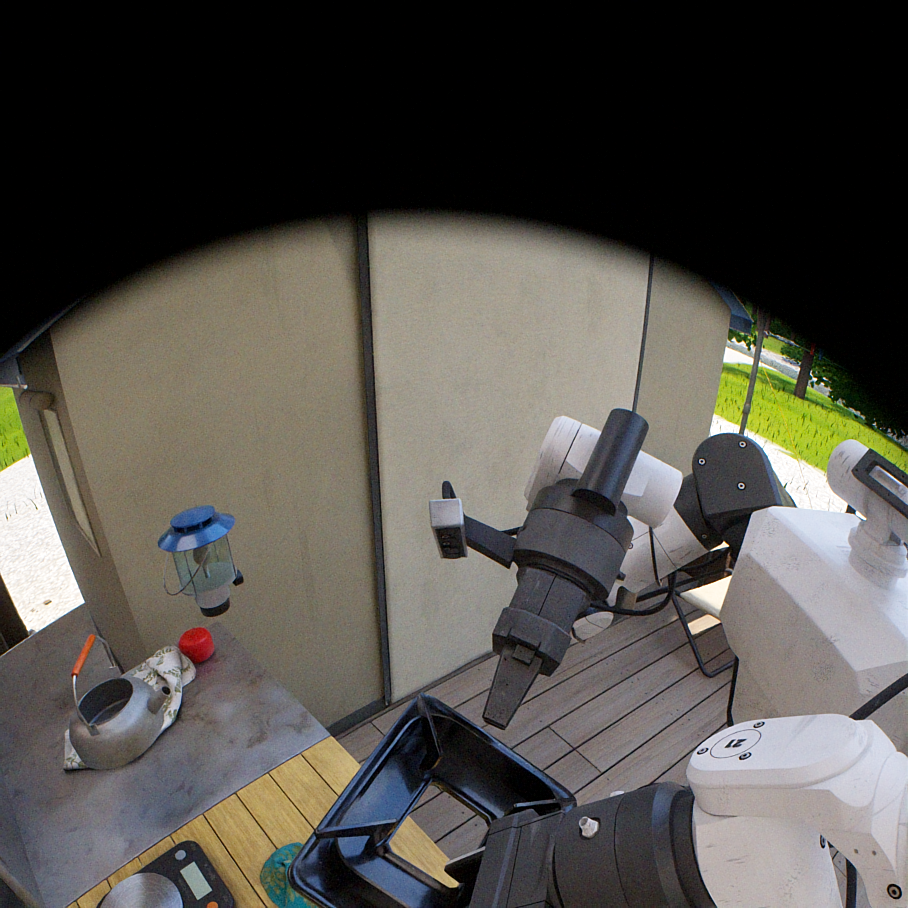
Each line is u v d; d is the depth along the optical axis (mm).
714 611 1894
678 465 1894
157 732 816
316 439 1101
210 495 1066
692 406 1632
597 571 414
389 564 1523
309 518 1273
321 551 1374
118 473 881
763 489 437
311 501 1236
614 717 1990
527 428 1373
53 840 888
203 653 1059
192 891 813
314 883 481
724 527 507
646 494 401
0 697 903
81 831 895
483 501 1531
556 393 1305
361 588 1553
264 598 1382
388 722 1980
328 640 1629
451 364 1077
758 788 242
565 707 2011
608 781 1853
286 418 1013
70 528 1455
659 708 2018
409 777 535
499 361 1127
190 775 941
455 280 850
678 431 1719
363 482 1273
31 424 1227
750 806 253
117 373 695
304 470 1154
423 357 1023
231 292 670
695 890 306
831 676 386
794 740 240
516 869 402
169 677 1018
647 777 1862
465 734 532
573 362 1224
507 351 1107
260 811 901
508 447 1403
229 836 881
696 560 2417
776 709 484
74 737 759
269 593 1380
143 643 1243
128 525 992
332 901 478
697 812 294
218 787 926
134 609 1159
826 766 210
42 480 1615
